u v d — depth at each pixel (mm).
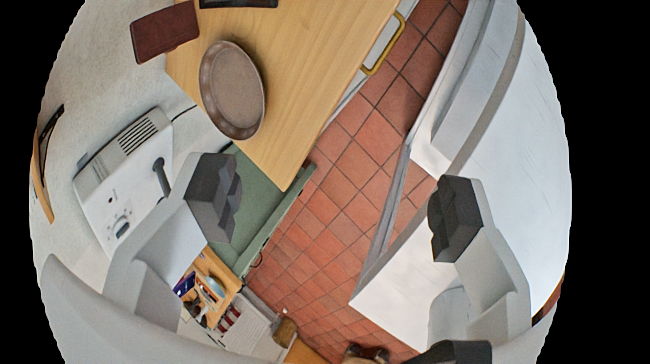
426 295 418
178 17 363
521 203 231
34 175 136
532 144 187
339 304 2157
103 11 231
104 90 374
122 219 564
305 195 1662
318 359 3079
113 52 337
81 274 559
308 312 2554
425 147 928
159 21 329
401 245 397
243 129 487
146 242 51
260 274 2651
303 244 1955
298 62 362
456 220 54
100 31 261
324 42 324
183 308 1825
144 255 52
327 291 2140
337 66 335
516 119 192
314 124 409
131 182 540
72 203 416
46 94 159
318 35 322
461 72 690
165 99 618
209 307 1453
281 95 411
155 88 549
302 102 398
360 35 293
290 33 341
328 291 2132
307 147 442
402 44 885
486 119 238
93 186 410
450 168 322
